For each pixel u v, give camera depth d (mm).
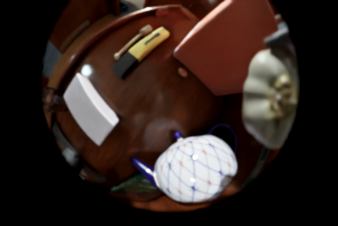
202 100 190
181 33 211
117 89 110
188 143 81
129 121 107
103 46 105
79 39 503
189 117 162
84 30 545
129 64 109
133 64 115
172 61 171
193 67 171
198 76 187
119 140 88
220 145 61
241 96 195
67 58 361
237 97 209
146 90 133
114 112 99
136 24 148
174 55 170
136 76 130
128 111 111
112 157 66
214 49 103
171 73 163
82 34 530
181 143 90
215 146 60
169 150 82
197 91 187
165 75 156
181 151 67
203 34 93
